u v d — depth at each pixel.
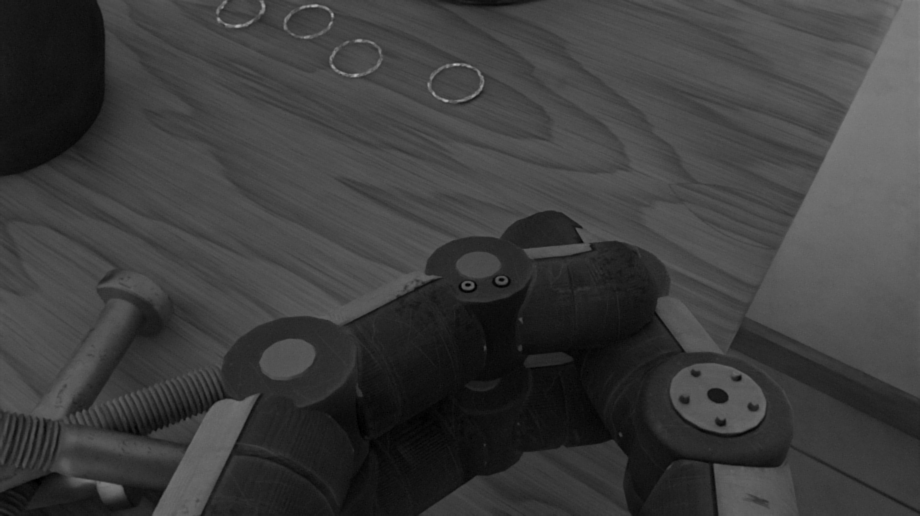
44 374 0.226
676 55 0.280
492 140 0.263
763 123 0.259
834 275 0.834
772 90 0.267
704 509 0.119
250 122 0.277
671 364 0.144
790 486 0.129
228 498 0.108
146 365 0.225
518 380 0.168
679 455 0.130
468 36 0.294
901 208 0.717
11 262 0.250
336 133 0.271
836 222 0.776
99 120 0.283
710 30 0.286
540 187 0.251
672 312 0.159
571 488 0.196
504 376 0.156
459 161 0.259
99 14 0.262
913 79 0.616
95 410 0.185
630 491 0.148
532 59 0.284
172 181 0.264
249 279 0.239
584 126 0.264
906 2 0.574
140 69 0.297
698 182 0.247
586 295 0.149
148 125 0.280
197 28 0.309
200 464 0.114
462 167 0.258
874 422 0.958
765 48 0.279
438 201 0.251
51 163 0.273
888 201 0.720
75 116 0.261
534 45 0.288
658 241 0.236
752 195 0.243
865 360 0.908
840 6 0.289
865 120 0.670
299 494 0.113
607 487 0.195
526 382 0.168
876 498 0.907
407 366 0.136
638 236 0.237
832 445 0.947
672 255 0.233
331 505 0.120
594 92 0.273
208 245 0.248
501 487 0.198
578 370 0.166
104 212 0.259
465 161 0.259
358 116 0.274
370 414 0.134
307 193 0.256
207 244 0.248
